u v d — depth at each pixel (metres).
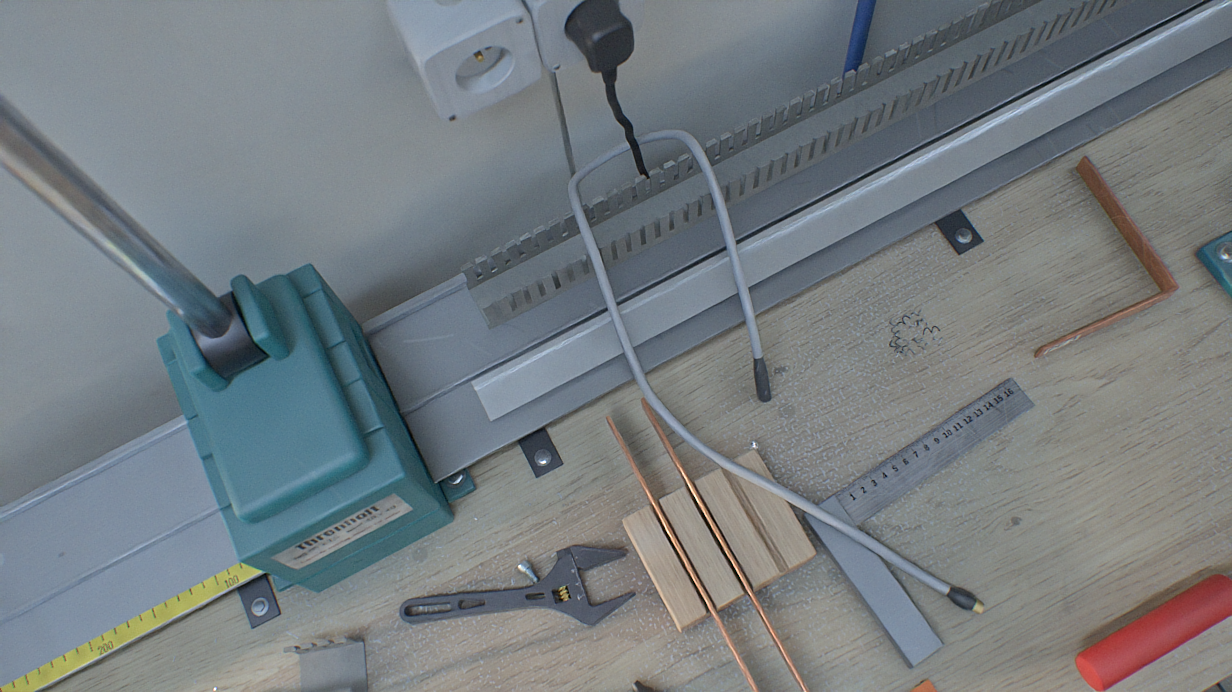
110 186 0.670
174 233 0.739
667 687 0.761
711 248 0.818
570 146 0.897
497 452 0.834
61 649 0.756
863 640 0.761
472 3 0.636
